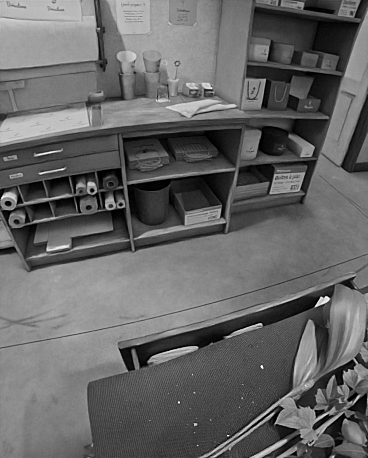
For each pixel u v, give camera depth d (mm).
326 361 434
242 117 1426
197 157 1675
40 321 1413
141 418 383
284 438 362
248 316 642
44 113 1429
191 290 1655
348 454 326
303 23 1669
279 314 704
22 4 1013
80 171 1360
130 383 428
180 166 1653
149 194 1698
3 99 1458
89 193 1427
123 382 431
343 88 2709
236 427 380
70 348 1315
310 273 1792
